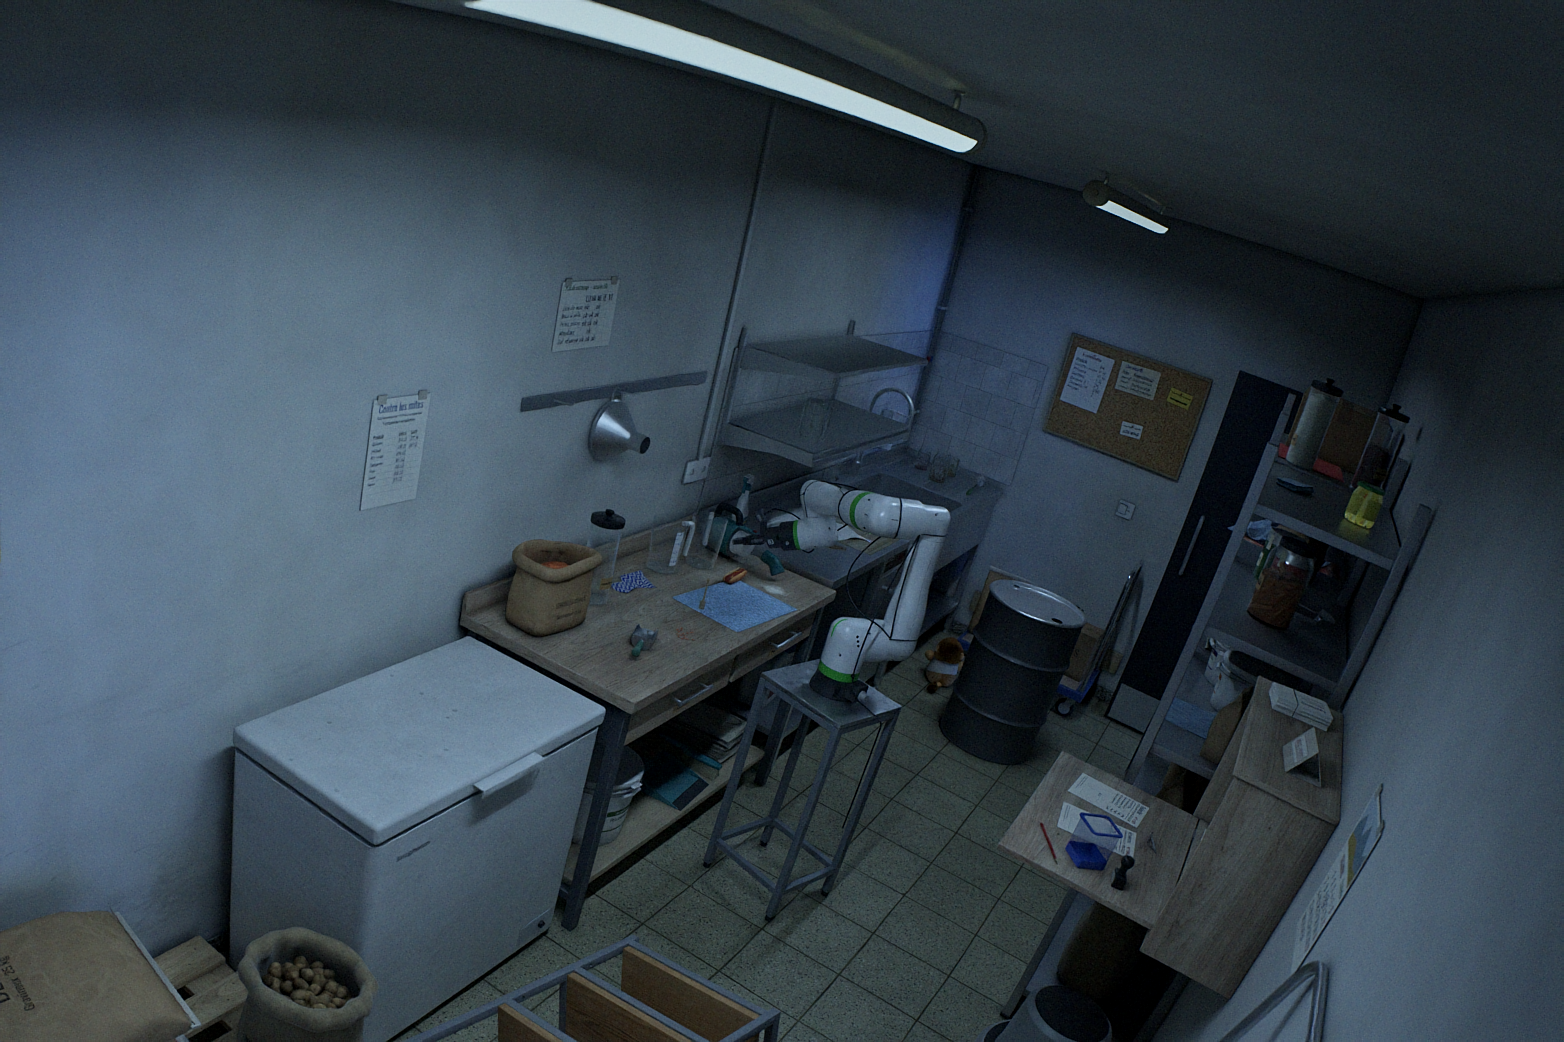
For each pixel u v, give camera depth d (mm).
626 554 4003
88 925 2371
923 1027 3286
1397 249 2141
